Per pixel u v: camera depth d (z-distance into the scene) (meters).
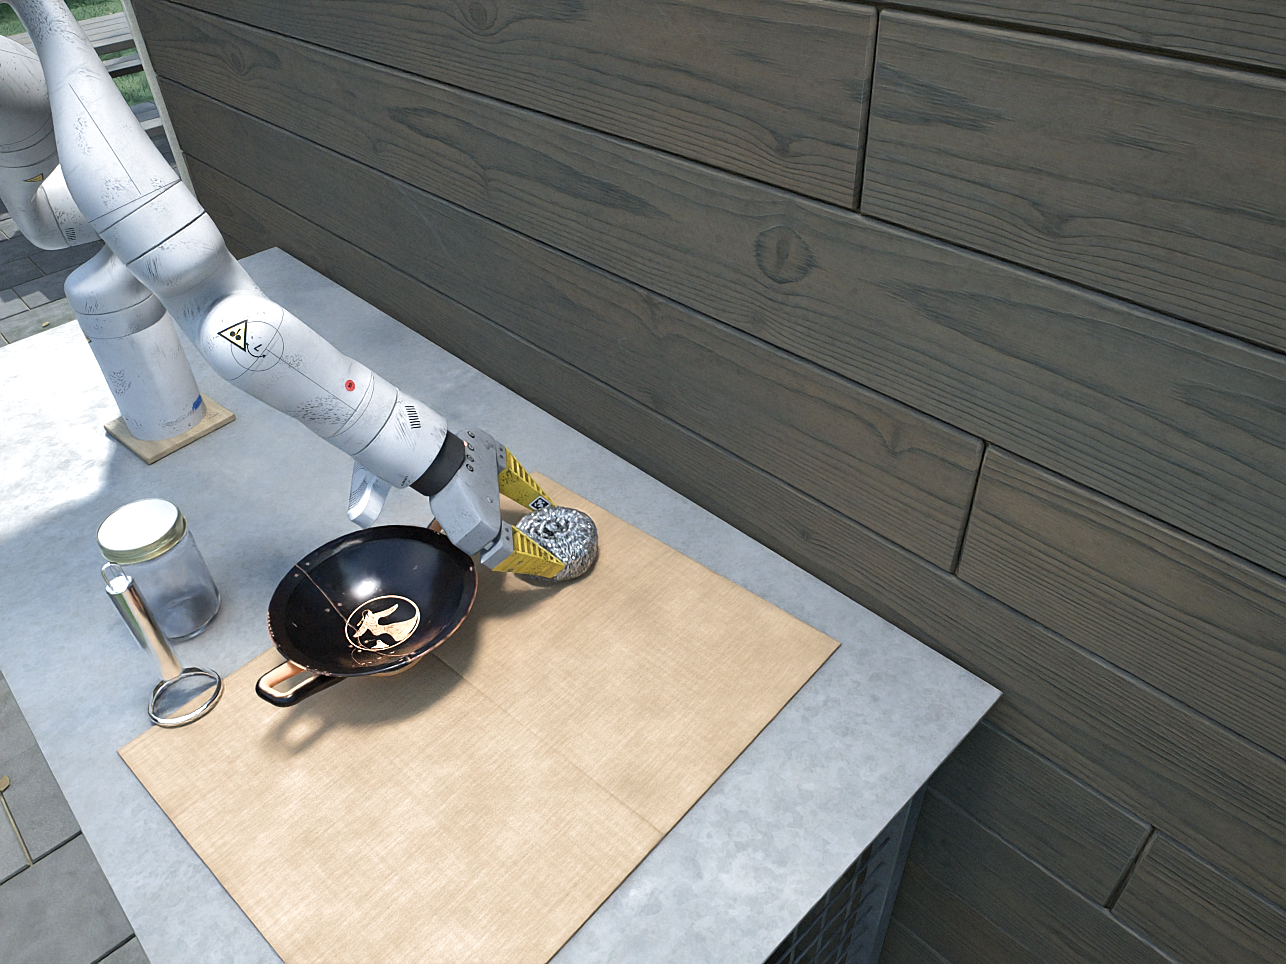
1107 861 0.787
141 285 1.000
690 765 0.727
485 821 0.696
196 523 0.988
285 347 0.688
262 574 0.922
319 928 0.635
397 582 0.845
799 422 0.815
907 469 0.747
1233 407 0.533
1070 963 0.889
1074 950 0.875
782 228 0.724
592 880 0.656
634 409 0.997
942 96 0.575
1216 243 0.498
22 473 1.071
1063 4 0.499
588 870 0.662
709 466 0.945
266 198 1.500
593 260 0.925
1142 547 0.621
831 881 0.653
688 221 0.798
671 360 0.908
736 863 0.666
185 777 0.734
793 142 0.677
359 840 0.686
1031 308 0.600
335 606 0.822
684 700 0.777
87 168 0.613
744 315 0.802
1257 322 0.502
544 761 0.735
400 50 1.001
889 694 0.778
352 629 0.811
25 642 0.860
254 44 1.263
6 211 4.637
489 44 0.883
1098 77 0.503
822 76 0.632
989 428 0.669
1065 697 0.736
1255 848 0.665
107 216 0.627
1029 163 0.555
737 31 0.666
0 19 8.579
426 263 1.190
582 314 0.984
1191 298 0.522
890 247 0.658
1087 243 0.552
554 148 0.886
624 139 0.815
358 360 1.241
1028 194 0.565
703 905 0.643
